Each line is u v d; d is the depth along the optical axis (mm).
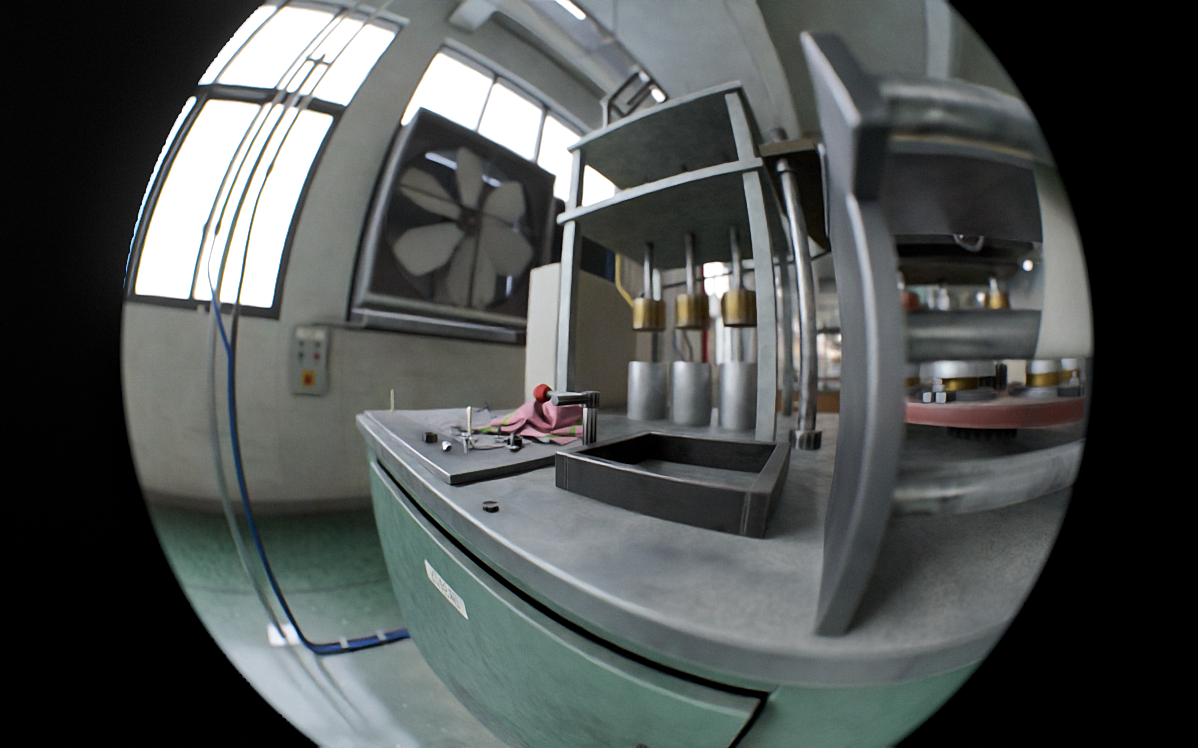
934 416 228
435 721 296
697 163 828
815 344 455
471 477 303
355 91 1201
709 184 573
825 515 195
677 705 101
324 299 1301
